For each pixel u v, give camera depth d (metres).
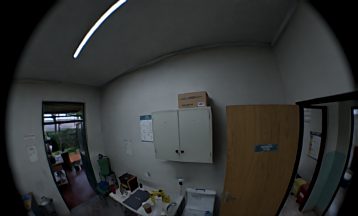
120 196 1.265
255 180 0.826
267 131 0.767
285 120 0.678
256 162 0.822
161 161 1.502
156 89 1.430
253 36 0.760
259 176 0.809
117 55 1.065
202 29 0.803
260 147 0.802
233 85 1.072
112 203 1.703
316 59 0.223
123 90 1.691
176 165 1.418
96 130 1.984
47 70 0.519
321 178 0.522
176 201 1.271
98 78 1.542
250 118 0.827
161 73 1.383
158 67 1.393
